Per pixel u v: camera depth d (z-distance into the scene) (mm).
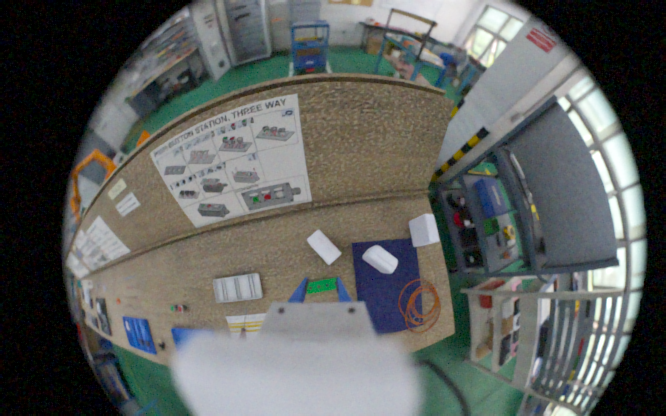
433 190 1527
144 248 338
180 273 393
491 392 1226
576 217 301
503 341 898
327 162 394
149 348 271
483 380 1249
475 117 766
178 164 242
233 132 257
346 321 124
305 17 1008
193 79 1227
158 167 211
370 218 523
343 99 274
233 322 404
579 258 296
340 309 139
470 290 1238
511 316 934
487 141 847
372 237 514
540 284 675
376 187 496
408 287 498
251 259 450
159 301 348
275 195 427
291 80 234
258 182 379
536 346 539
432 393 1163
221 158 290
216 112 204
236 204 405
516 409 1188
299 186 428
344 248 496
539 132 368
